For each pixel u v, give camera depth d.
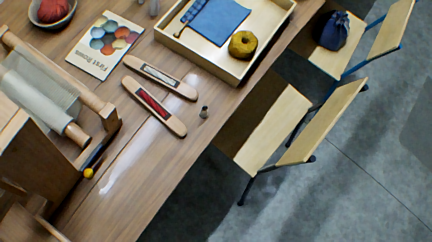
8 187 0.707
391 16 1.321
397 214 1.991
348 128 1.993
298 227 1.850
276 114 1.415
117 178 0.974
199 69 1.067
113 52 1.006
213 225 1.760
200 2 1.068
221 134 1.356
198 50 1.067
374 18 2.174
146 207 0.981
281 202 1.848
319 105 1.356
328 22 1.404
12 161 0.532
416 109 2.132
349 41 1.550
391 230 1.968
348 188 1.941
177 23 1.065
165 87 1.027
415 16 2.279
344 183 1.940
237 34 1.041
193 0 1.088
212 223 1.761
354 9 2.146
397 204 1.999
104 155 0.974
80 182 0.950
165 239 1.703
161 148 1.011
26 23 0.966
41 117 0.804
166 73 1.019
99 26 1.007
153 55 1.042
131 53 1.029
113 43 1.010
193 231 1.736
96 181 0.961
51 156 0.678
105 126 0.910
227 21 1.093
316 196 1.894
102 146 0.908
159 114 0.999
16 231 0.760
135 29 1.030
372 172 1.989
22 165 0.578
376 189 1.980
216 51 1.079
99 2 1.028
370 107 2.049
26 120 0.498
